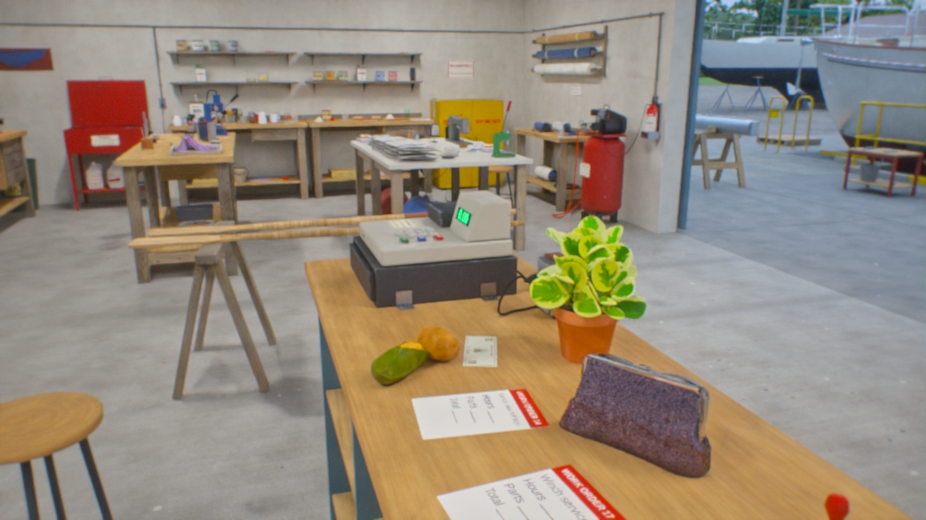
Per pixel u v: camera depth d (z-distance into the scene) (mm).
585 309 1286
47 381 3376
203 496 2461
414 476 976
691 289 4786
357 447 1486
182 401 3170
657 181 6364
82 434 1622
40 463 2669
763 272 5188
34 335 3964
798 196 8324
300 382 3362
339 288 1821
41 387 3312
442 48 8778
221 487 2514
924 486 2516
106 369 3511
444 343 1317
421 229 1823
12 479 2565
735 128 8552
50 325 4120
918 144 9205
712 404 1185
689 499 923
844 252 5756
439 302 1710
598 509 901
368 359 1372
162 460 2689
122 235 6380
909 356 3660
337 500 2240
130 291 4756
